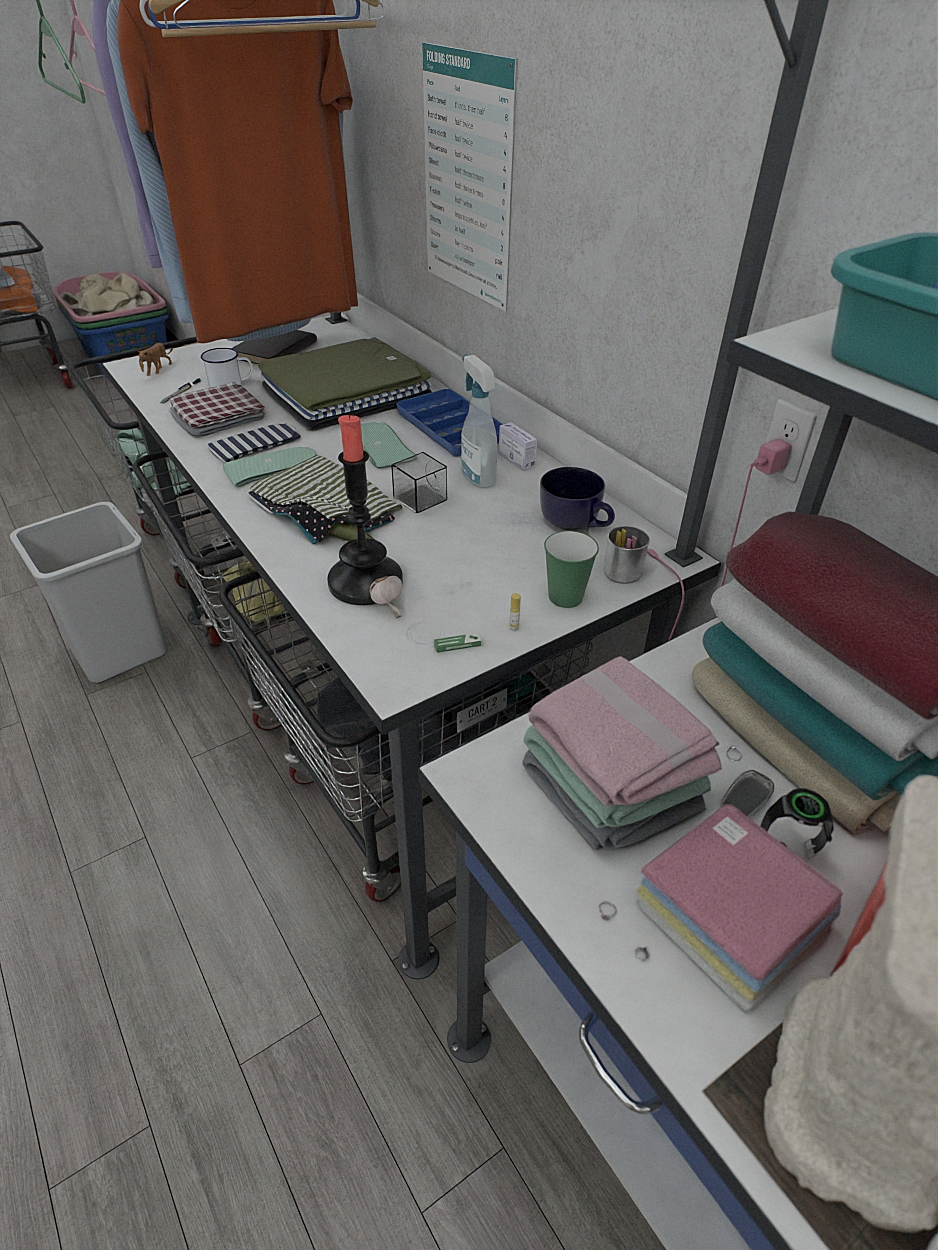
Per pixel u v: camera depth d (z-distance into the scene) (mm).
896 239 867
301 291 1978
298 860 1944
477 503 1578
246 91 1673
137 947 1778
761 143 1100
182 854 1956
